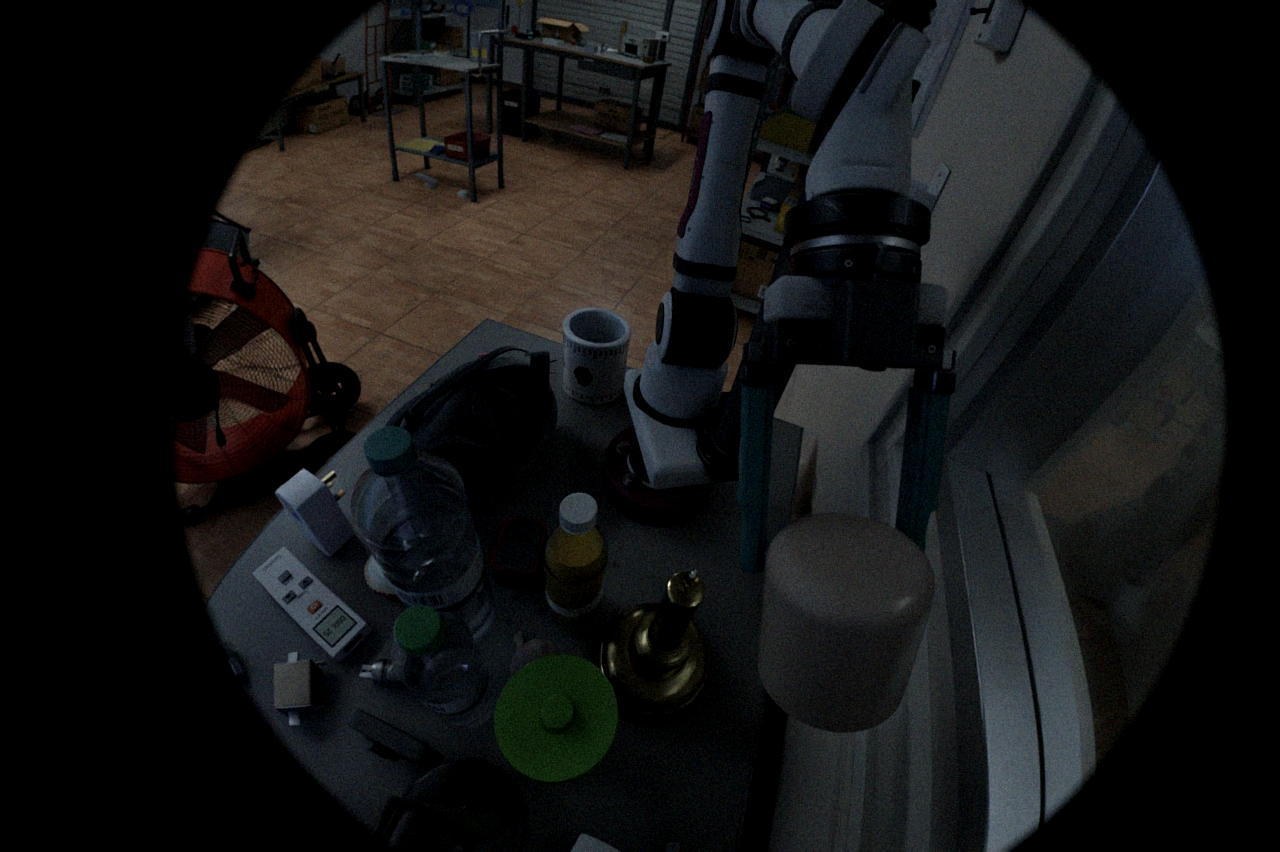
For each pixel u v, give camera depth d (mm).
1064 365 354
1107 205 295
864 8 180
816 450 903
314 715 402
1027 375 370
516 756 317
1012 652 307
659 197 3648
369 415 1573
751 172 4769
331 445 1231
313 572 505
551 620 542
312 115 3272
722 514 706
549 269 2516
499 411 581
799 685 205
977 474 438
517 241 2665
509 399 589
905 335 187
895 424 520
